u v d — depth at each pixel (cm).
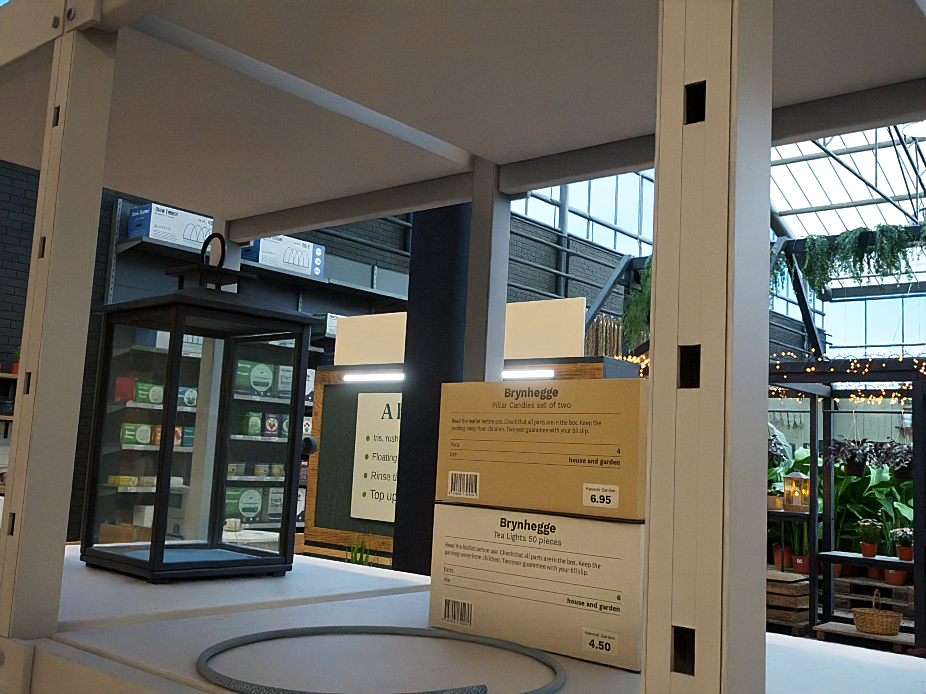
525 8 52.7
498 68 60.9
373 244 966.5
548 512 52.6
